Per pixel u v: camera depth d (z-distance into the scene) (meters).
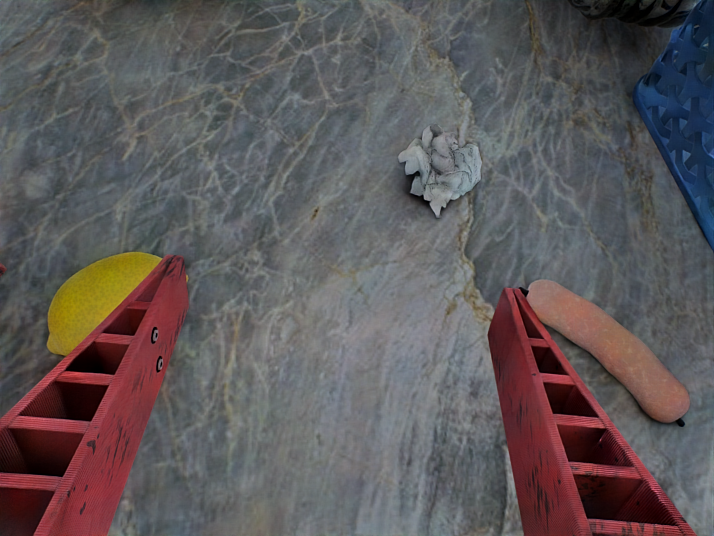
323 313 0.329
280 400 0.310
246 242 0.340
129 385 0.108
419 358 0.326
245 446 0.301
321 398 0.313
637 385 0.314
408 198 0.360
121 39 0.380
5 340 0.308
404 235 0.351
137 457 0.294
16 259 0.323
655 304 0.351
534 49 0.410
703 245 0.368
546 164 0.378
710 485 0.317
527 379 0.118
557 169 0.378
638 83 0.401
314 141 0.367
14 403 0.298
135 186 0.345
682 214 0.375
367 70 0.390
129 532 0.282
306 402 0.311
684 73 0.407
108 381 0.104
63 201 0.337
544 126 0.388
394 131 0.376
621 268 0.357
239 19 0.394
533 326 0.131
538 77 0.402
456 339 0.332
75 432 0.095
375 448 0.307
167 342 0.130
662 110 0.394
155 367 0.123
